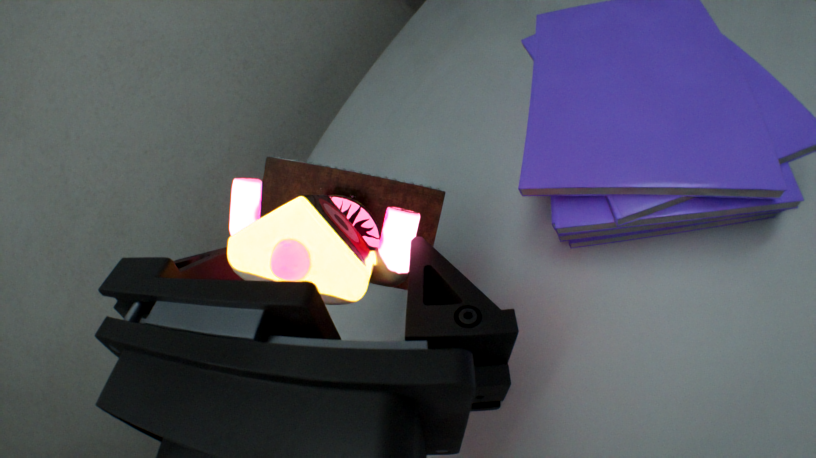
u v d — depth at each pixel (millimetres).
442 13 541
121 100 414
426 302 115
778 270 109
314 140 749
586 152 172
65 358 400
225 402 50
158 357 57
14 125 266
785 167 95
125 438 509
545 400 179
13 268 306
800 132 86
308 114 717
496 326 83
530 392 188
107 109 399
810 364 76
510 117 309
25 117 279
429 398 53
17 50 230
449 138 350
